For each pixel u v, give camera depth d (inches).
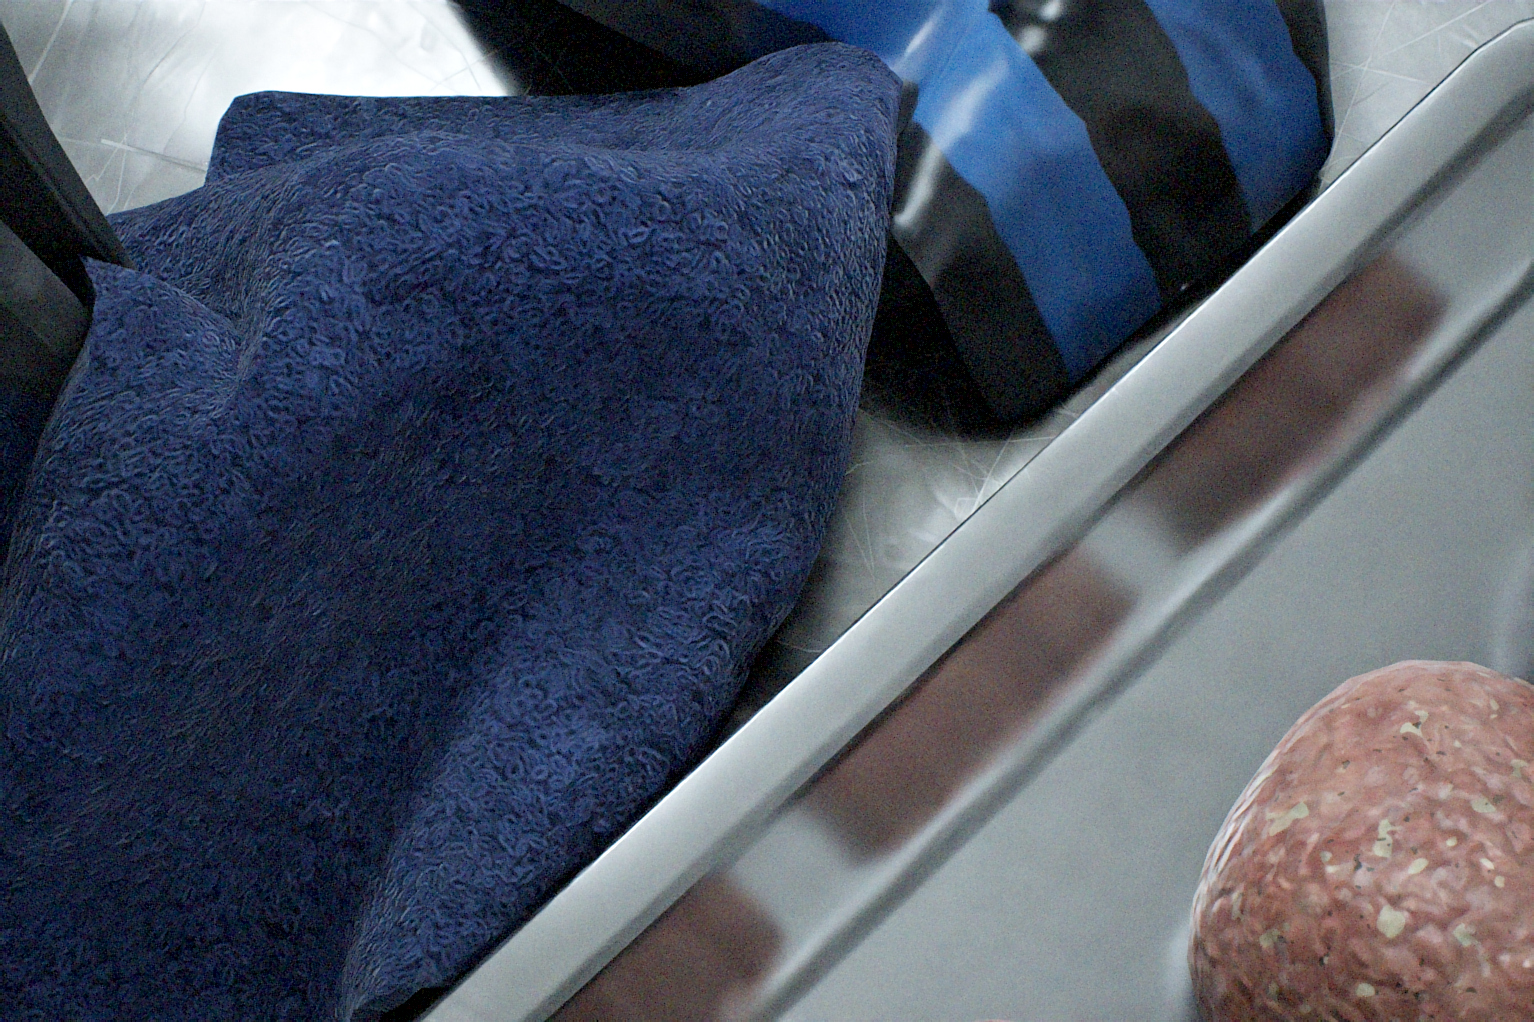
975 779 17.91
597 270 16.68
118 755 16.57
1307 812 16.15
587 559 17.42
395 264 16.41
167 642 16.35
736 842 17.26
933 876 17.77
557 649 17.37
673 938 17.24
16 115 15.84
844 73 18.57
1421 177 18.68
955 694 17.78
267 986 17.54
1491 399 18.79
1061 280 18.57
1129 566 18.16
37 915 16.99
